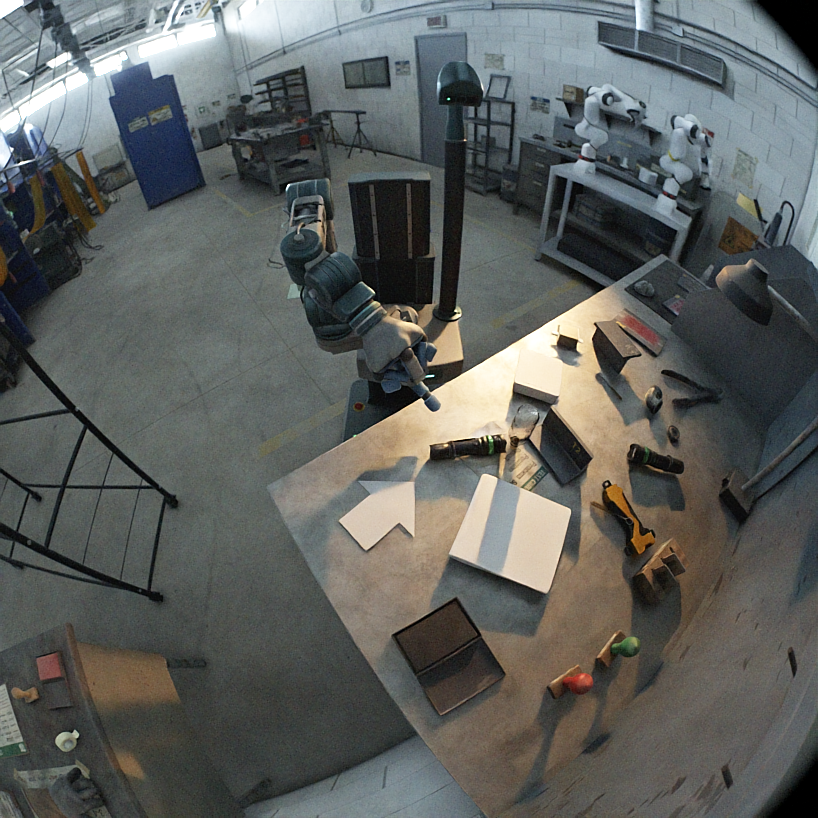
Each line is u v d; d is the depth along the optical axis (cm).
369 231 90.7
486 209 326.7
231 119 879.4
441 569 49.2
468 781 28.9
